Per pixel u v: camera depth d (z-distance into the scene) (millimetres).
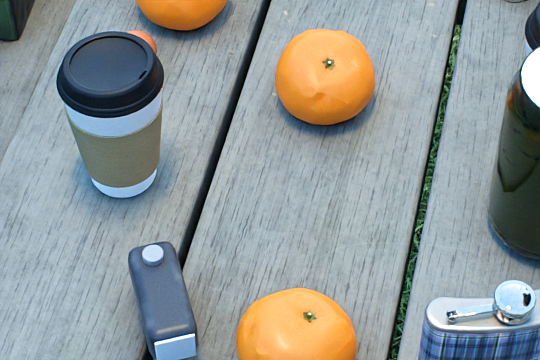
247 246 865
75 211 885
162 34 990
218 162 913
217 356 813
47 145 922
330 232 872
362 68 909
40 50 1405
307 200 889
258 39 1026
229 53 977
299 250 863
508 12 1002
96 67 822
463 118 934
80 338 822
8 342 820
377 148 918
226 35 989
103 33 838
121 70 818
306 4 1009
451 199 888
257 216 881
